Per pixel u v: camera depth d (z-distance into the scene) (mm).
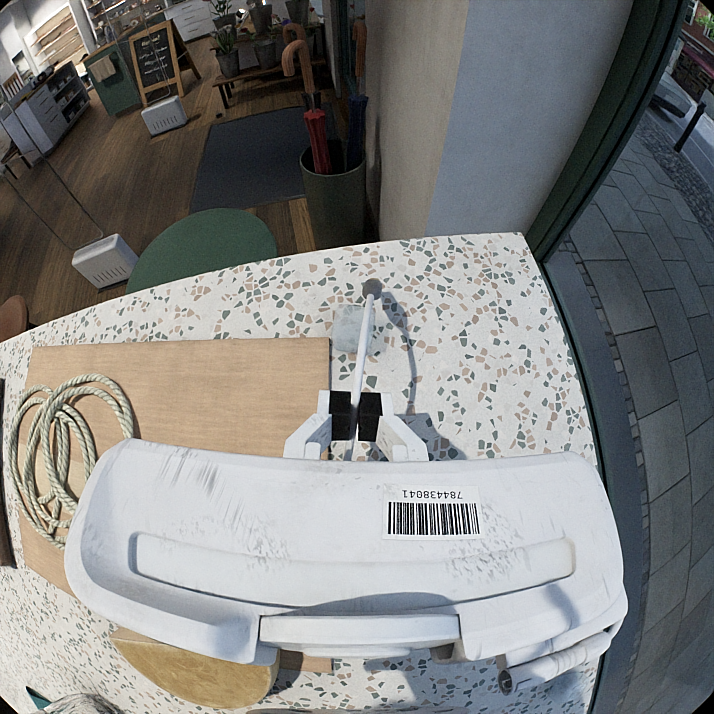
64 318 240
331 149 1004
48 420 186
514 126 416
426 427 205
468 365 218
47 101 1620
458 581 79
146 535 81
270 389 211
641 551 509
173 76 1833
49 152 2092
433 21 311
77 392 202
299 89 1894
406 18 389
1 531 151
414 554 84
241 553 81
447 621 63
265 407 207
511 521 92
